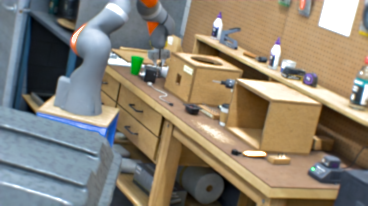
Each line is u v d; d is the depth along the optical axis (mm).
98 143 2046
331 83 3825
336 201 2920
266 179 3101
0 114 2031
